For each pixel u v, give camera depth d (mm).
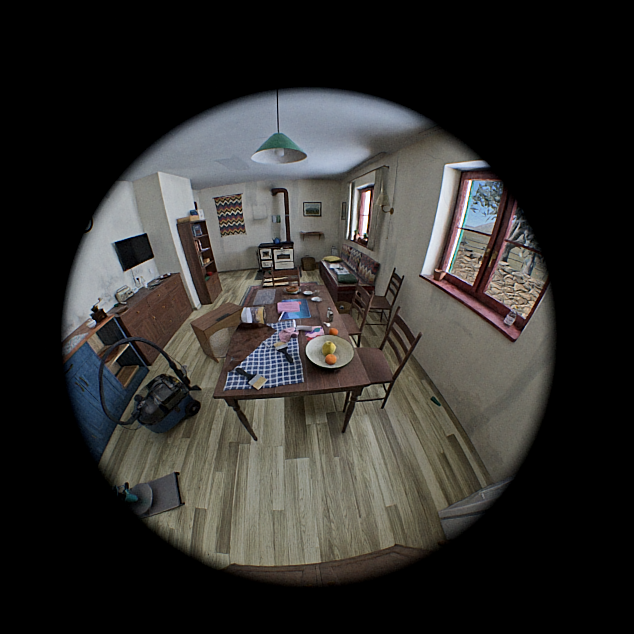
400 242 2057
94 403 1059
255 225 4448
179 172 2006
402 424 1416
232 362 1002
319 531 835
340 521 880
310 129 1301
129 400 1507
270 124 1156
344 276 2962
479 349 1131
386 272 2522
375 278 2907
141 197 1833
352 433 1383
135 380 1642
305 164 2590
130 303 1736
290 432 1401
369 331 2550
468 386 1239
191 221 2422
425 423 1400
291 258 4464
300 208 4308
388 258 2413
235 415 1512
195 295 3128
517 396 795
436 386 1646
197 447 1247
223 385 891
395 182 1857
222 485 1039
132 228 1896
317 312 1502
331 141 1597
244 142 1490
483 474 944
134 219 1899
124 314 1543
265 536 802
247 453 1247
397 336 1304
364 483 1068
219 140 1320
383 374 1324
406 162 1547
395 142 1409
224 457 1207
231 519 865
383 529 812
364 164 2387
